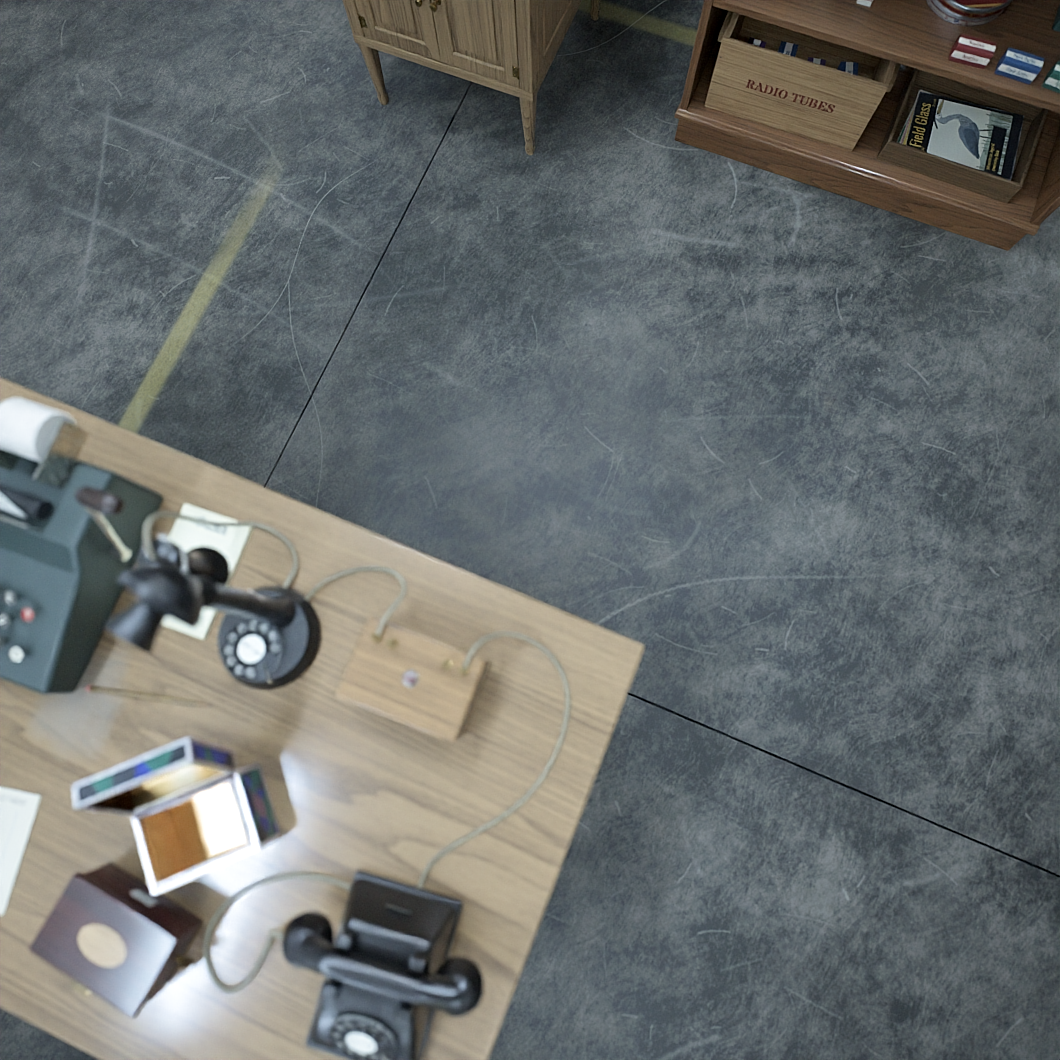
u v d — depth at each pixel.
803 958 1.495
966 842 1.535
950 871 1.524
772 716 1.602
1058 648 1.617
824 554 1.677
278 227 1.906
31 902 0.850
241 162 1.952
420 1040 0.777
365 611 0.914
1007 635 1.626
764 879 1.530
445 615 0.910
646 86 1.971
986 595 1.647
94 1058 1.490
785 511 1.702
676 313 1.821
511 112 1.964
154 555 0.701
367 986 0.721
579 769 0.866
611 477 1.732
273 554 0.934
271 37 2.040
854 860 1.533
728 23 1.679
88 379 1.825
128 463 0.966
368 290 1.858
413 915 0.789
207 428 1.787
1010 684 1.603
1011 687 1.602
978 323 1.793
